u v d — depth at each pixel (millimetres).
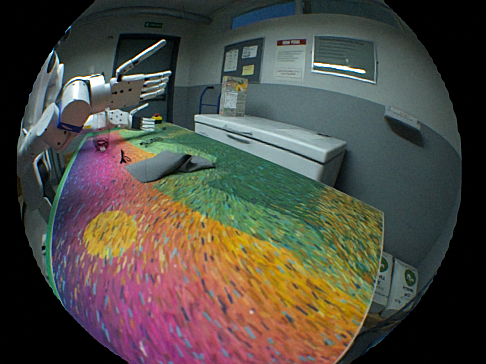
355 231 263
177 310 121
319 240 247
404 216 688
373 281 144
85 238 163
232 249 224
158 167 433
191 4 1247
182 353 68
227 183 409
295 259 210
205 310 129
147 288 136
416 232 579
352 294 136
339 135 1022
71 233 154
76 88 158
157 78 316
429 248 411
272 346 87
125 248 181
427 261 352
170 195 330
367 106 803
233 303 142
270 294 156
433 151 444
